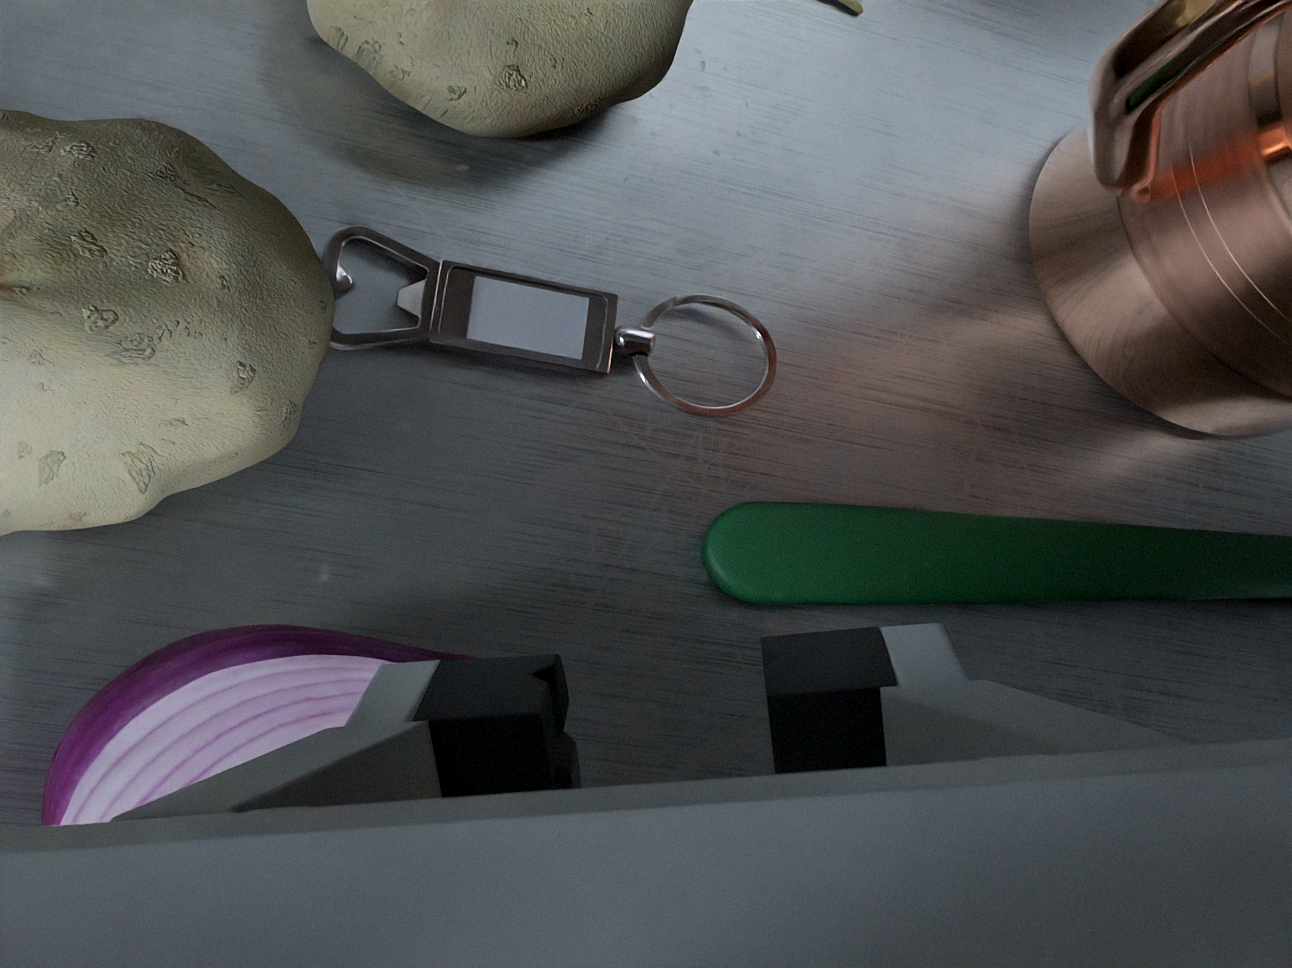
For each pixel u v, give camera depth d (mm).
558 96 327
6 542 291
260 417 281
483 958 70
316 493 314
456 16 314
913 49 398
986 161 397
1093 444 387
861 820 80
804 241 371
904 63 396
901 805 81
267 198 295
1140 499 388
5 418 255
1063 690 366
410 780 120
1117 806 79
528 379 337
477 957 70
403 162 339
